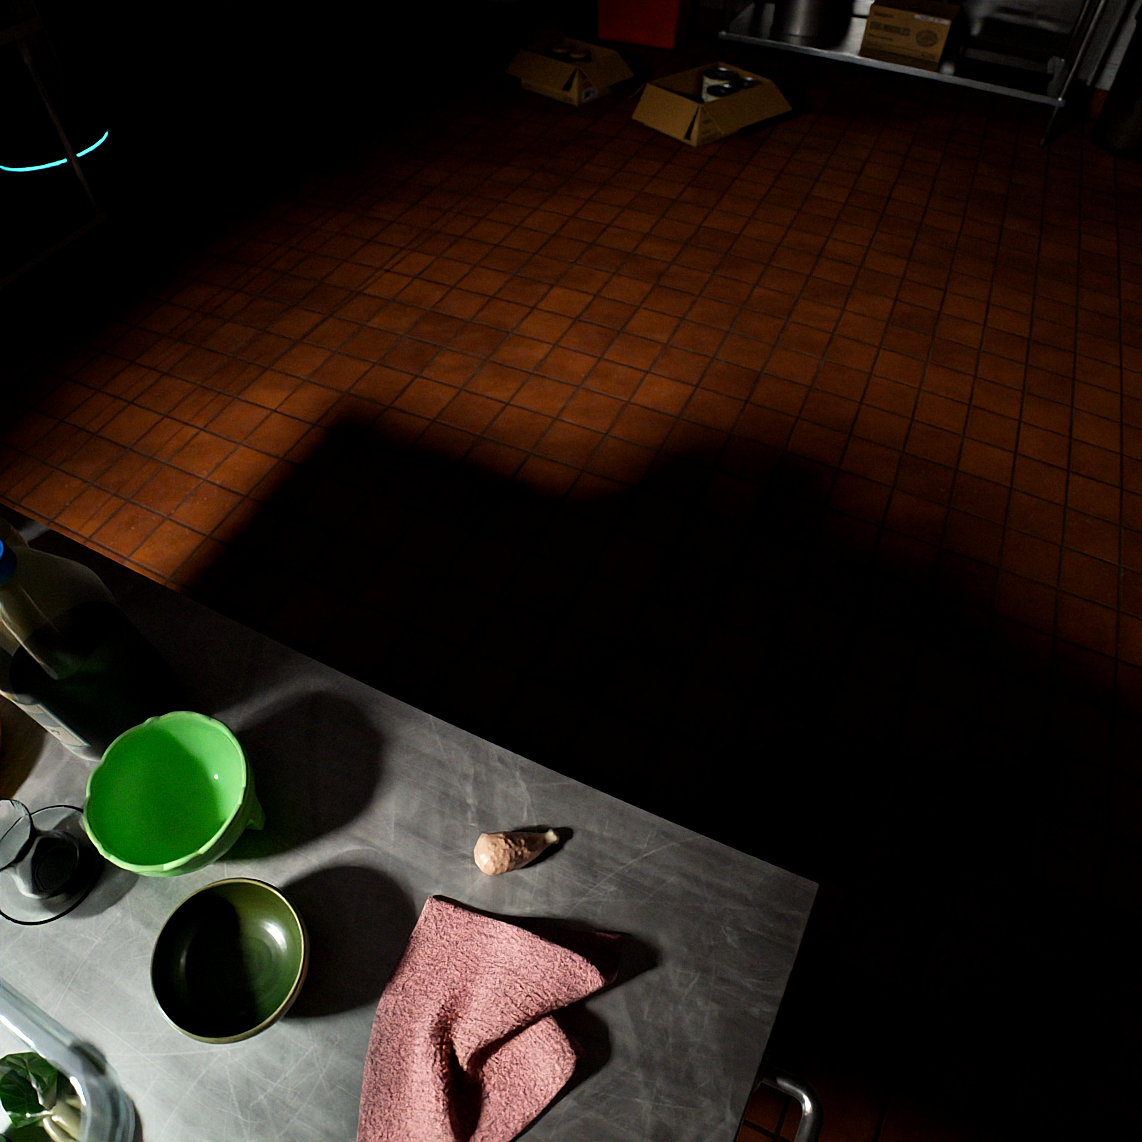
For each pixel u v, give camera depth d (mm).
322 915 600
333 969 575
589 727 1675
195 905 562
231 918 578
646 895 610
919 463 2150
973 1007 1313
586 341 2484
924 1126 1201
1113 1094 1214
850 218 2994
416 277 2730
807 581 1903
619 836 640
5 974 564
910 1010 1315
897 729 1658
